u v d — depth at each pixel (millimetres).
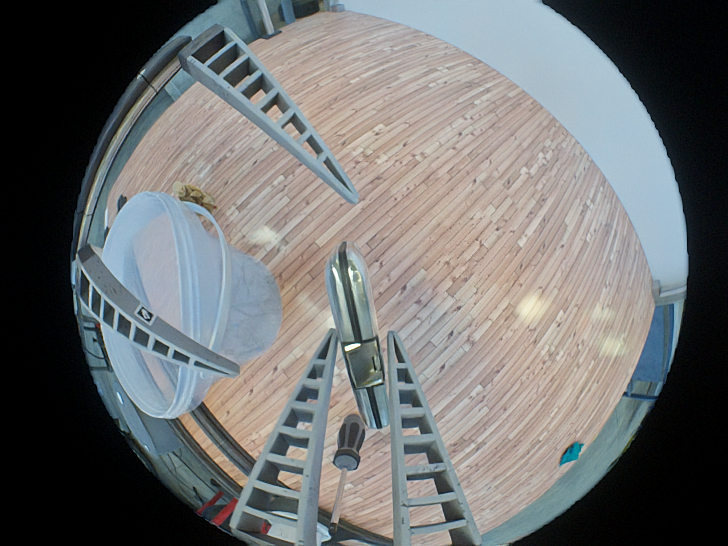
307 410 75
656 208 214
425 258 309
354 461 174
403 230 314
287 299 298
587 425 254
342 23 426
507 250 312
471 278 305
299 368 283
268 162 332
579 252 314
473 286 303
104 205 1339
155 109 1586
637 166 223
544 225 320
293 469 54
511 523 806
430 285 303
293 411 75
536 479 237
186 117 364
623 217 331
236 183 326
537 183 332
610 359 279
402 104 354
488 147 341
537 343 289
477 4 221
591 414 259
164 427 522
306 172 328
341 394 278
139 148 360
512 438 263
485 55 370
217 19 780
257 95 363
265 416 269
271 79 67
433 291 302
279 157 334
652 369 412
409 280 304
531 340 290
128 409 373
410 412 76
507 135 348
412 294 301
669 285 219
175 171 335
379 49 390
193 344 88
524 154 342
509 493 235
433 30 391
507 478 245
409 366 99
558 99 318
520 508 216
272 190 324
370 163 331
